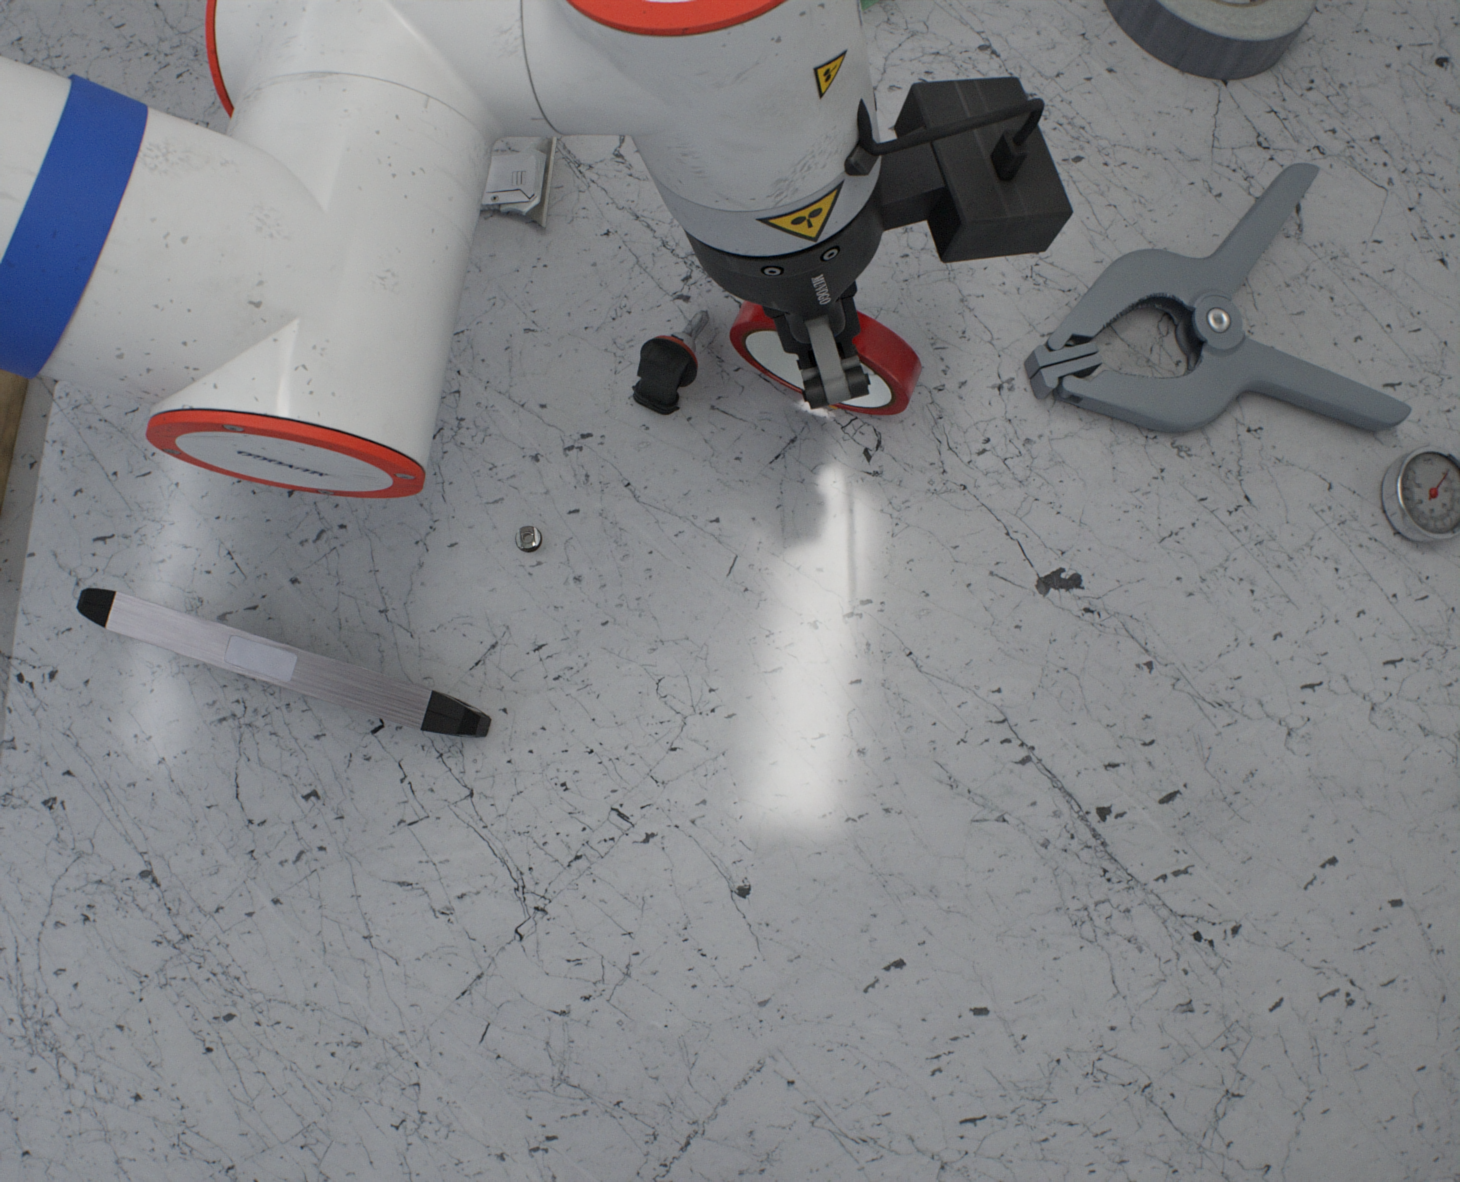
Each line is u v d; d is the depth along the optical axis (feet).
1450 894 2.001
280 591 2.120
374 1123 1.990
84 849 2.063
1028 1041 1.989
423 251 1.046
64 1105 1.998
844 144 1.190
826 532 2.115
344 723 2.086
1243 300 2.161
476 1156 1.980
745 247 1.338
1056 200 1.433
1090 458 2.124
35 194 0.817
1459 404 2.127
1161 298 2.124
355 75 1.009
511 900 2.040
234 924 2.042
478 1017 2.014
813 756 2.064
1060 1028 1.991
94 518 2.147
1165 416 2.044
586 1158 1.977
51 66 2.292
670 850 2.047
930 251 2.182
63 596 2.128
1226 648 2.073
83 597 1.983
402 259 1.028
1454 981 1.978
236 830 2.064
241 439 1.014
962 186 1.422
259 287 0.951
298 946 2.035
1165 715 2.060
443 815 2.062
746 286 1.473
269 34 1.051
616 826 2.054
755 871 2.040
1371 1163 1.935
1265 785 2.039
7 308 0.849
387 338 1.021
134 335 0.918
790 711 2.075
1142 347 2.151
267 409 0.967
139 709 2.096
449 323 1.104
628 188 2.210
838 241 1.382
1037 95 2.225
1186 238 2.180
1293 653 2.069
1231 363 2.042
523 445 2.146
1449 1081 1.951
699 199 1.244
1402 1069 1.958
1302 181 2.053
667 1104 1.988
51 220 0.830
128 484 2.154
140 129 0.885
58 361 0.920
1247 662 2.069
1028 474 2.122
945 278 2.174
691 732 2.073
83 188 0.841
